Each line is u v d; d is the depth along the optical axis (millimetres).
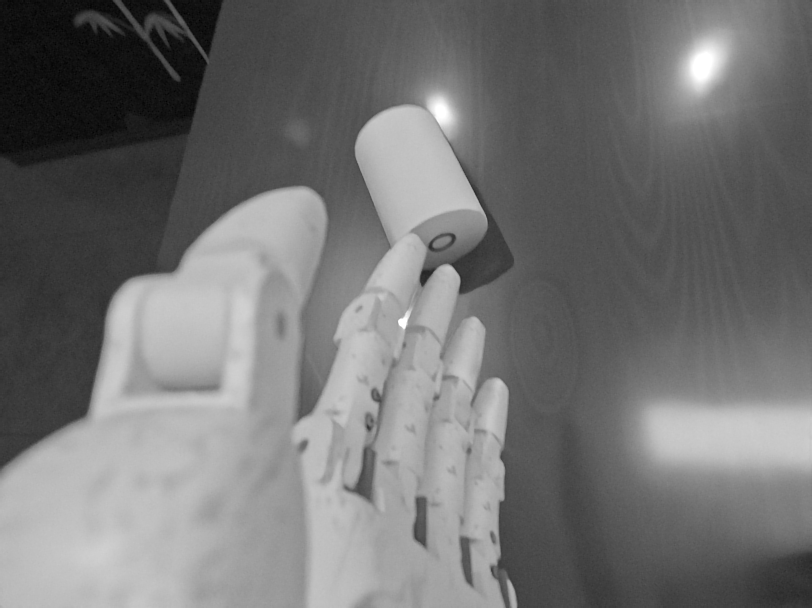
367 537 81
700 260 259
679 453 231
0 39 1197
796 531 210
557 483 241
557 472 243
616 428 242
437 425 141
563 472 242
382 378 119
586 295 269
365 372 114
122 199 1495
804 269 244
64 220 1534
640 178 284
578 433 246
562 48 331
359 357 117
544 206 294
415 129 274
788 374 230
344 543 78
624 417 243
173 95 1362
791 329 236
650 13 322
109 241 1447
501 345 272
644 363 249
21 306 1453
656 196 278
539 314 273
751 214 260
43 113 1439
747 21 300
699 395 237
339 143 356
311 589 71
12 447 1279
